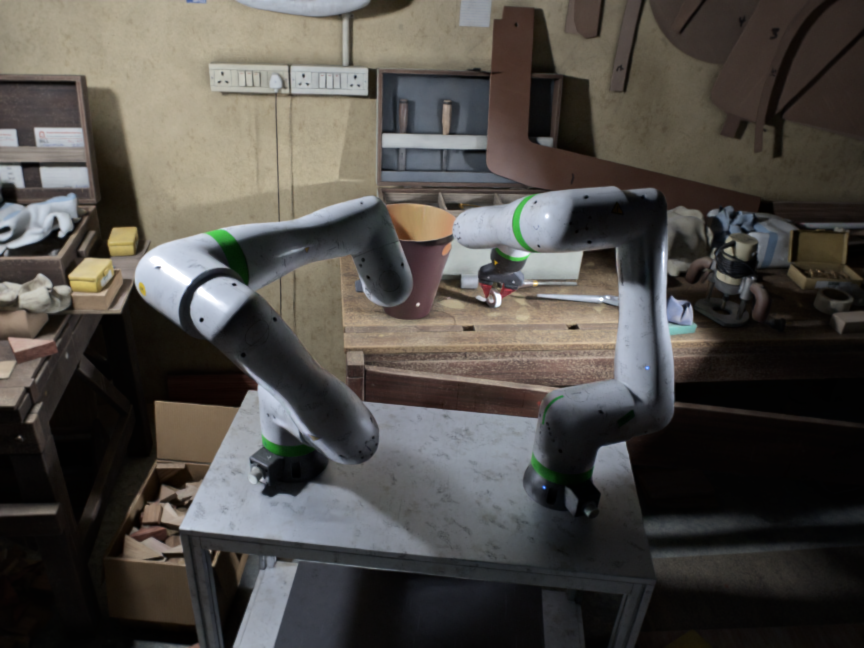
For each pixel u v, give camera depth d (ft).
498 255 6.349
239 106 7.937
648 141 8.717
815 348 6.914
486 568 4.682
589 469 4.987
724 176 9.078
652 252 4.799
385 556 4.696
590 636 7.098
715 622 7.126
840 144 9.038
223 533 4.725
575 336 6.617
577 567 4.648
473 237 5.726
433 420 5.865
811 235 7.987
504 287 6.784
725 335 6.788
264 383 3.874
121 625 6.886
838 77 8.542
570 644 6.450
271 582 6.845
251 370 3.750
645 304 4.881
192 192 8.371
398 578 6.564
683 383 10.749
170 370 9.571
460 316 6.811
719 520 8.554
